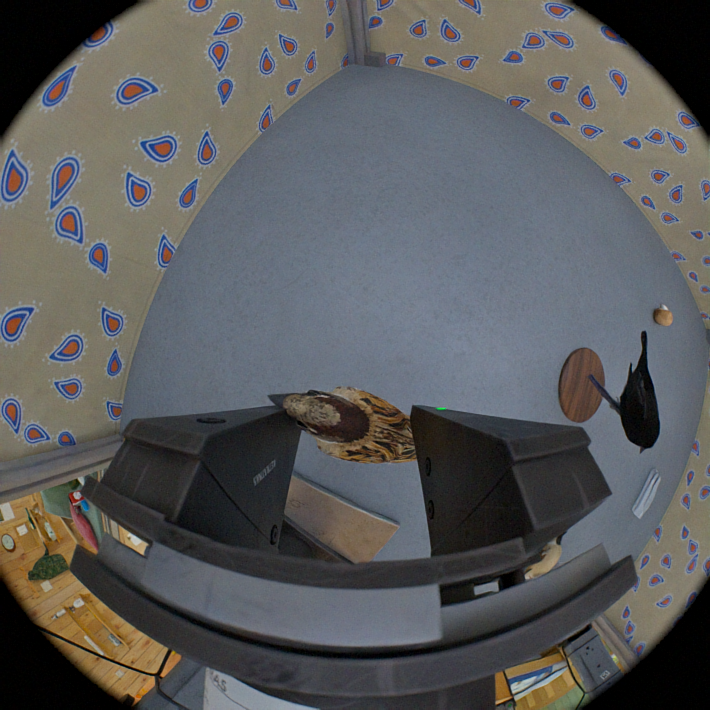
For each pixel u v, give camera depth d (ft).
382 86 0.943
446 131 0.908
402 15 0.411
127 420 1.041
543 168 0.856
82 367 0.694
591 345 0.836
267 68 0.617
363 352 0.929
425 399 0.907
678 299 0.710
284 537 0.826
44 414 0.469
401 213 0.924
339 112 0.961
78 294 0.561
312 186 0.960
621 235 0.799
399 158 0.928
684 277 0.678
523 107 0.820
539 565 0.718
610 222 0.809
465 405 0.893
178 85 0.368
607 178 0.793
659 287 0.753
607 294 0.823
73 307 0.555
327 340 0.941
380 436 0.392
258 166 0.990
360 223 0.938
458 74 0.824
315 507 0.901
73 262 0.474
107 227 0.564
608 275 0.821
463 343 0.898
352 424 0.340
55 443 0.539
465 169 0.900
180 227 0.966
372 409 0.404
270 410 0.296
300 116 0.981
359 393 0.416
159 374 1.014
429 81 0.917
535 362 0.868
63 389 0.588
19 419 0.302
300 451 0.944
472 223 0.898
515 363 0.877
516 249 0.879
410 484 0.905
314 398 0.328
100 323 0.742
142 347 1.030
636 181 0.596
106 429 0.940
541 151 0.854
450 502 0.212
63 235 0.369
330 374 0.938
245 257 0.979
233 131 0.831
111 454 0.896
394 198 0.928
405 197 0.924
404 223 0.923
